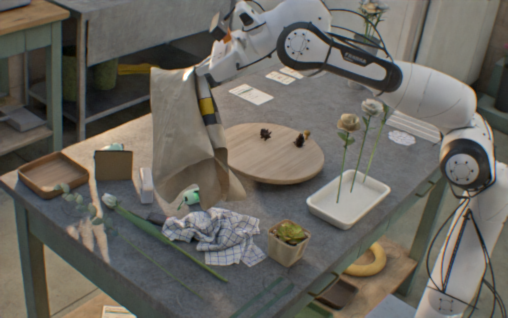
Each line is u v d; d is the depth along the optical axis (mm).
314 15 1305
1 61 3472
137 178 1851
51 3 3300
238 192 1508
